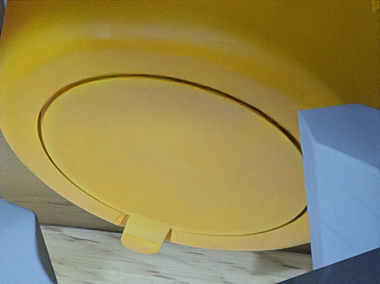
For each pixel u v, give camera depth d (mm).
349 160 127
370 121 143
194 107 210
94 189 265
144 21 191
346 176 130
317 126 146
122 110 221
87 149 244
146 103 215
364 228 131
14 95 228
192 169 241
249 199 246
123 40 195
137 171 250
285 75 192
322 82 195
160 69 200
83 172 257
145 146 236
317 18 195
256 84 195
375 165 122
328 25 196
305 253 377
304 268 372
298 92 195
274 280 374
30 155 257
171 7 190
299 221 249
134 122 225
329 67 196
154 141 232
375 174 121
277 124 212
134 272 396
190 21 189
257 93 198
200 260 389
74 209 401
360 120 145
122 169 251
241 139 218
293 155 217
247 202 247
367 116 146
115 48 197
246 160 227
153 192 258
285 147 215
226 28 188
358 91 203
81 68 208
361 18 202
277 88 195
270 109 203
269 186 236
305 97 196
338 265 106
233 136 218
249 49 189
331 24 197
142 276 394
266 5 191
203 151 230
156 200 262
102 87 212
